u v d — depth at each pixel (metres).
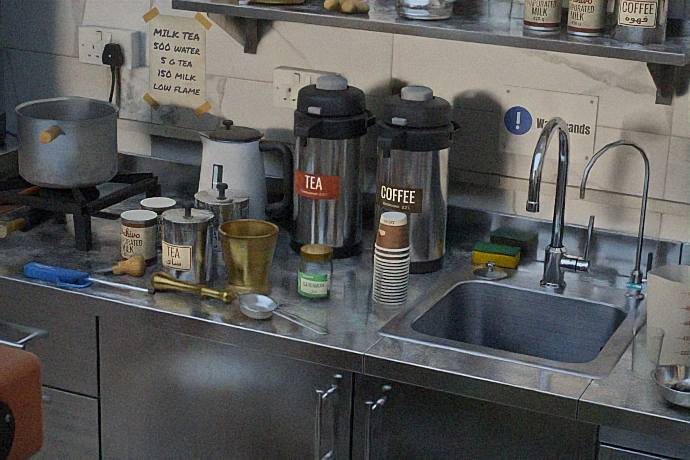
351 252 2.818
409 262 2.727
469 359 2.330
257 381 2.485
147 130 3.167
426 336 2.417
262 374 2.476
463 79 2.826
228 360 2.499
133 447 2.649
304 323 2.460
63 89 3.257
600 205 2.775
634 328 2.488
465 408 2.319
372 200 2.971
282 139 3.043
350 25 2.659
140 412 2.618
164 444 2.615
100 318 2.598
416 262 2.728
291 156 2.892
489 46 2.784
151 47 3.121
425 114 2.643
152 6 3.093
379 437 2.407
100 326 2.603
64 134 2.799
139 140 3.204
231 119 3.084
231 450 2.551
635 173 2.727
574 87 2.732
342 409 2.424
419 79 2.867
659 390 2.174
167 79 3.126
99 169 2.866
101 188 3.240
